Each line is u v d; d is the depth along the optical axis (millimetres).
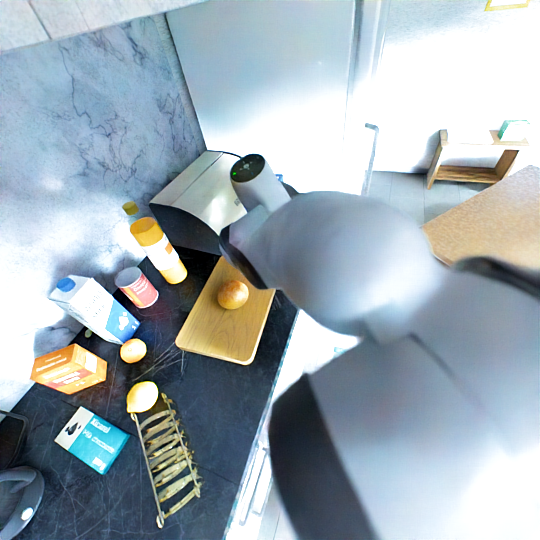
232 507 472
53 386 599
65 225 671
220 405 586
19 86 539
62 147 633
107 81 704
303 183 1106
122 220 827
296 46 764
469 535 103
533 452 103
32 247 613
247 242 302
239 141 1057
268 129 979
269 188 446
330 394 138
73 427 580
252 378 617
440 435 109
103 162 735
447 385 117
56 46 585
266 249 249
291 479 120
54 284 673
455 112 2199
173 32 842
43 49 565
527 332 121
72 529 476
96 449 547
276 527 1090
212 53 850
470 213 1558
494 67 1925
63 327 714
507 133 2020
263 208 475
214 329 695
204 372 640
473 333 128
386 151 2613
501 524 103
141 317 769
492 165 2400
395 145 2544
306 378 158
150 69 822
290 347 942
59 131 621
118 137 763
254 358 649
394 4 1854
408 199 2407
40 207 613
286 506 122
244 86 893
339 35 714
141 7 422
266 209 454
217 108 983
